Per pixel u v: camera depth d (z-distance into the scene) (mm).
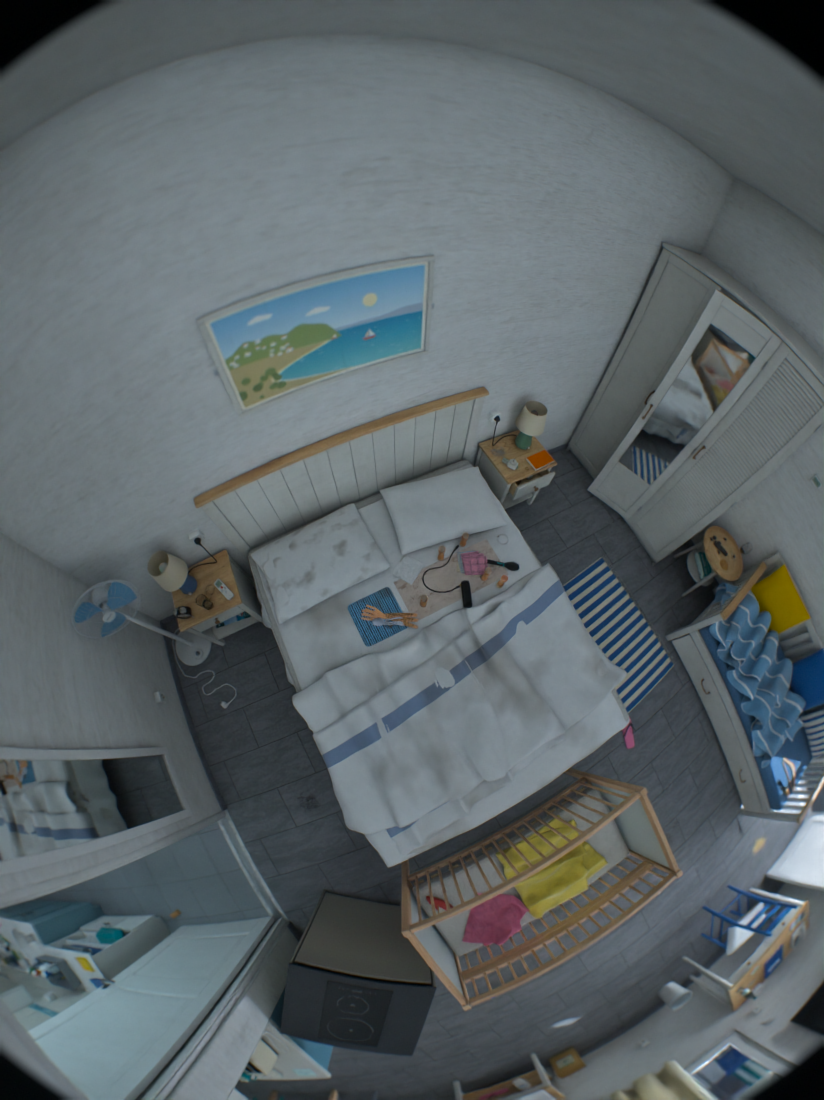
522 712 1698
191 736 2024
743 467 1522
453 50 280
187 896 1558
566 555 2678
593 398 2480
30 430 778
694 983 904
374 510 2202
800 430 1049
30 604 1058
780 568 1756
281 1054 532
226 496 1656
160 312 796
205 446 1380
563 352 1890
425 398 1800
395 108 478
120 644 1718
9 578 954
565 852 1125
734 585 2149
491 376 1854
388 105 464
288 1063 494
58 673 1098
